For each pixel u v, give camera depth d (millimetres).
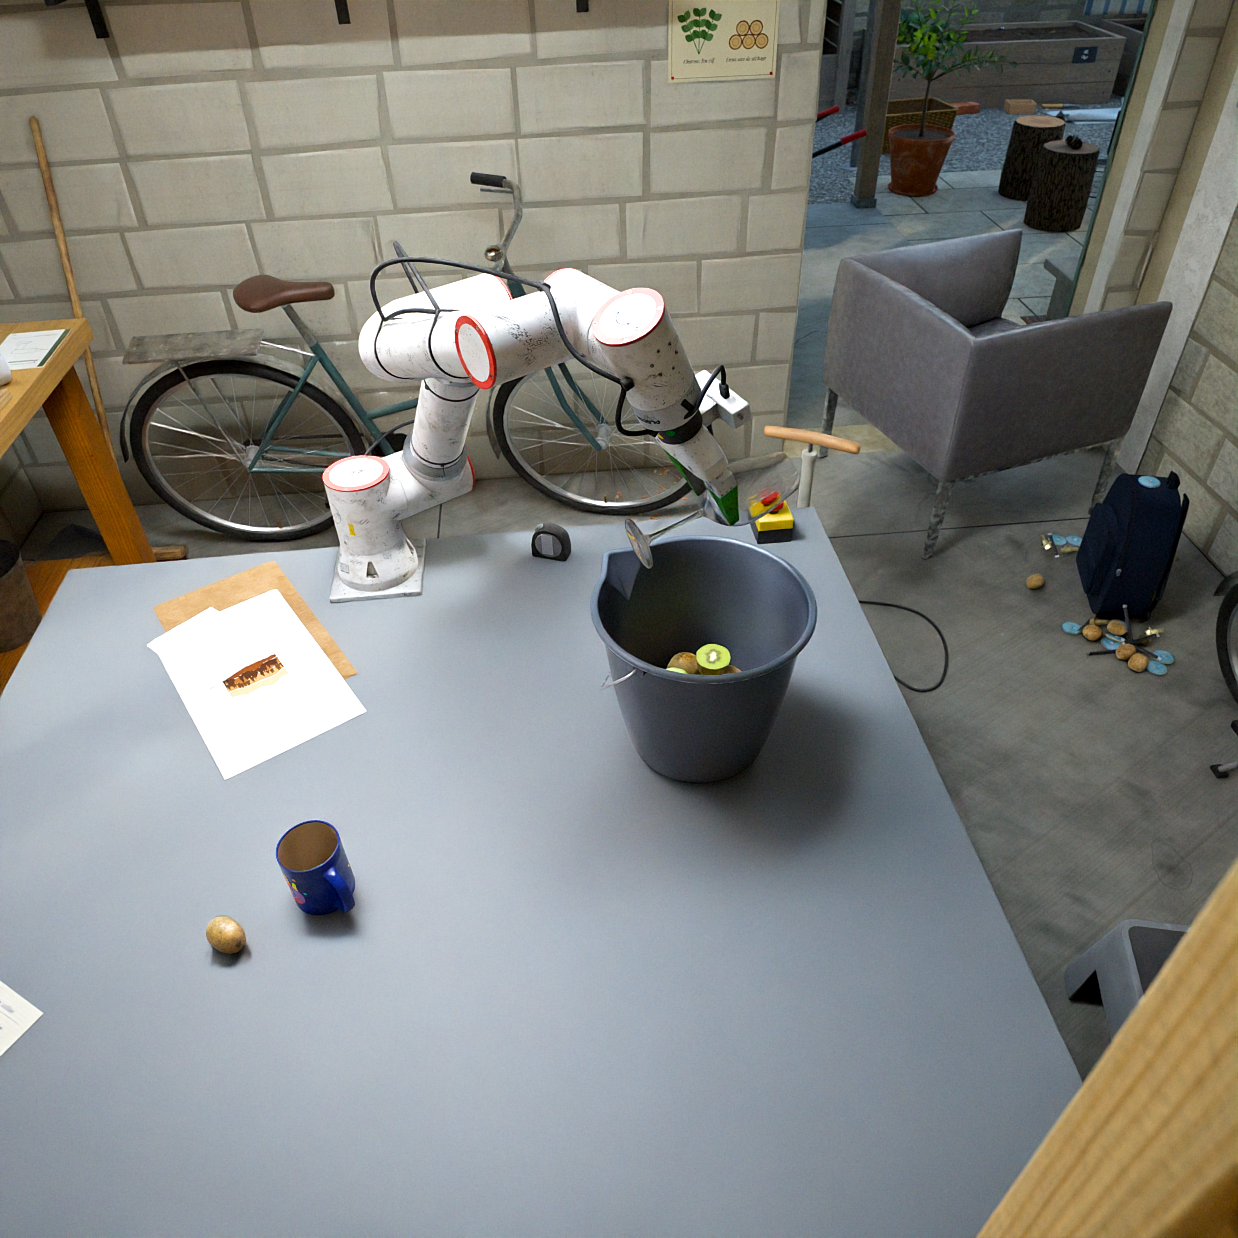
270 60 2477
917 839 1313
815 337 4193
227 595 1767
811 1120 1035
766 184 2805
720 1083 1069
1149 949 1699
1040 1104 1040
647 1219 966
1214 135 2721
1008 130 6754
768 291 3019
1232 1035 212
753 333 3109
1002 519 3102
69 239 2720
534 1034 1118
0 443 1958
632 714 1323
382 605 1734
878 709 1503
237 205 2703
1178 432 3001
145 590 1788
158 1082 1085
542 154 2691
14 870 1312
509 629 1674
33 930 1239
